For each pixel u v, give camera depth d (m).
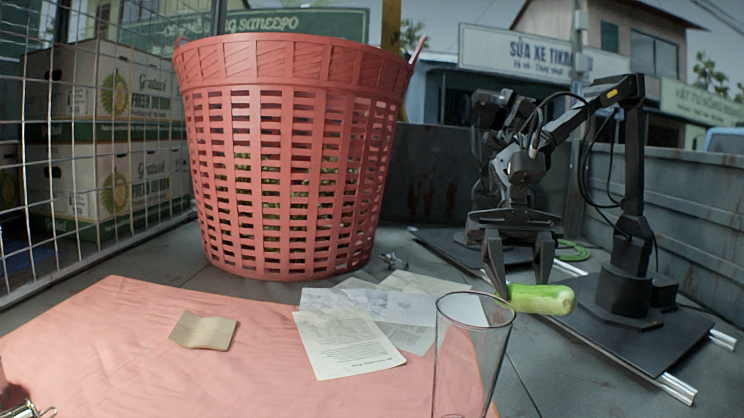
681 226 0.775
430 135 1.416
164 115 1.233
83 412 0.328
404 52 22.395
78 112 0.857
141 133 1.097
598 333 0.547
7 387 0.296
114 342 0.483
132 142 1.055
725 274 0.584
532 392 0.451
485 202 1.096
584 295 0.693
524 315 0.692
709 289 0.639
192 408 0.387
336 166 0.784
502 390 0.461
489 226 0.487
